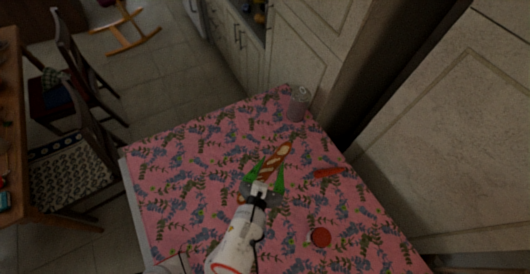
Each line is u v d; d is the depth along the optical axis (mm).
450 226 849
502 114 575
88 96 1670
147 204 907
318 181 998
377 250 873
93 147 1124
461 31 582
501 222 682
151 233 856
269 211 922
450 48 619
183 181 962
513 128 567
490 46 543
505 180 628
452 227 843
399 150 921
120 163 989
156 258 816
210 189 952
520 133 559
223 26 2015
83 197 1364
